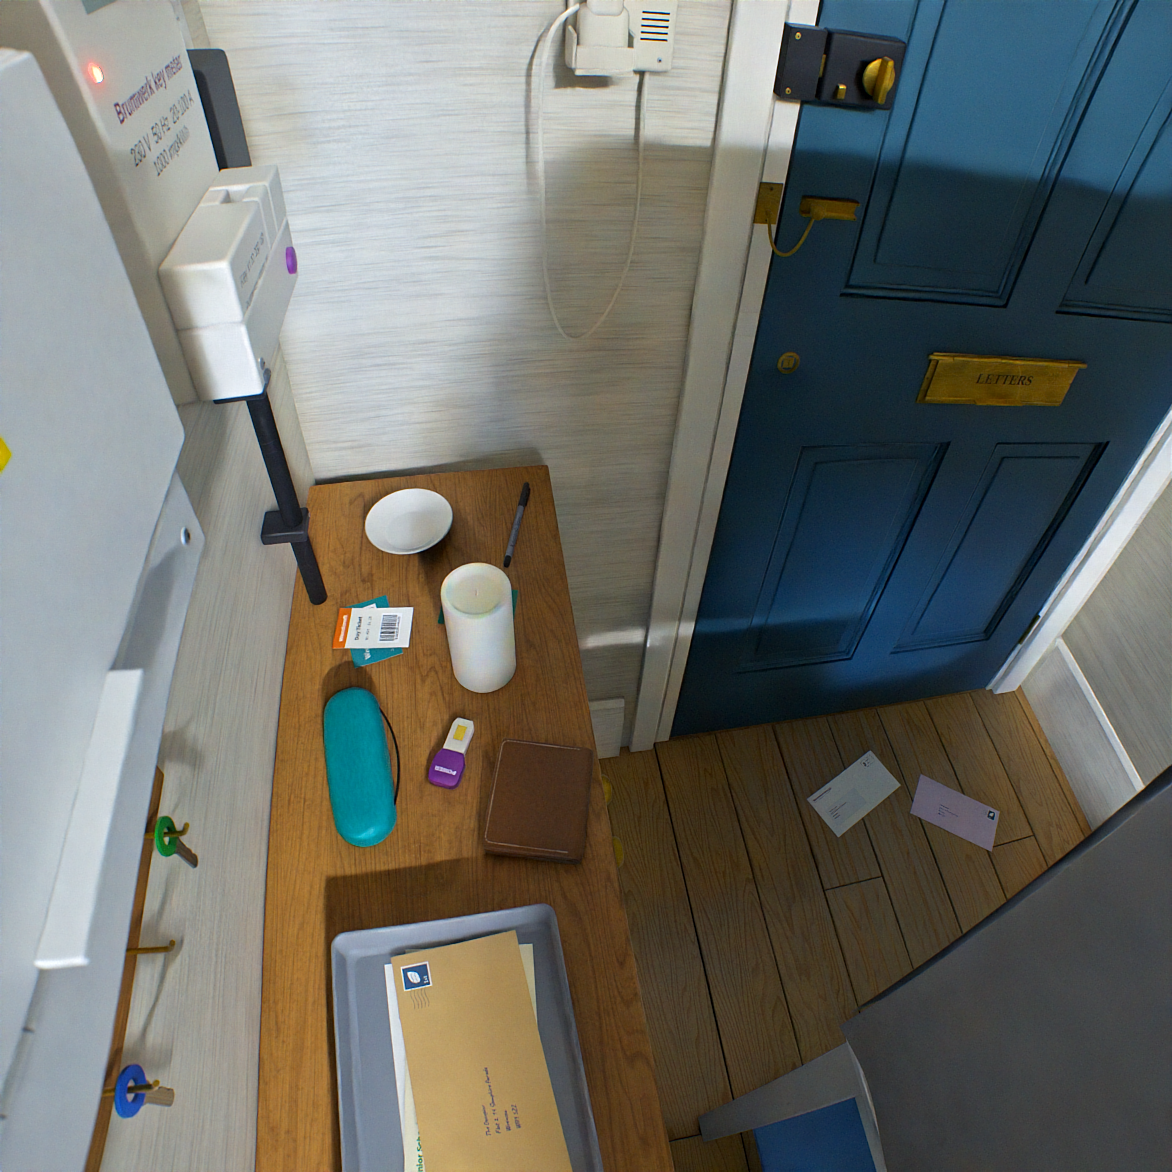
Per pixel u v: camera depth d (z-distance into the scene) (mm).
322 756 699
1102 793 1567
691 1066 1262
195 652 525
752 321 926
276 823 651
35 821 147
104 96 275
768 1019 1323
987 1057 358
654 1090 538
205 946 469
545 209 768
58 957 140
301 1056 528
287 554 817
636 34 626
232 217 364
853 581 1400
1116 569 1512
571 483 1078
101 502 191
